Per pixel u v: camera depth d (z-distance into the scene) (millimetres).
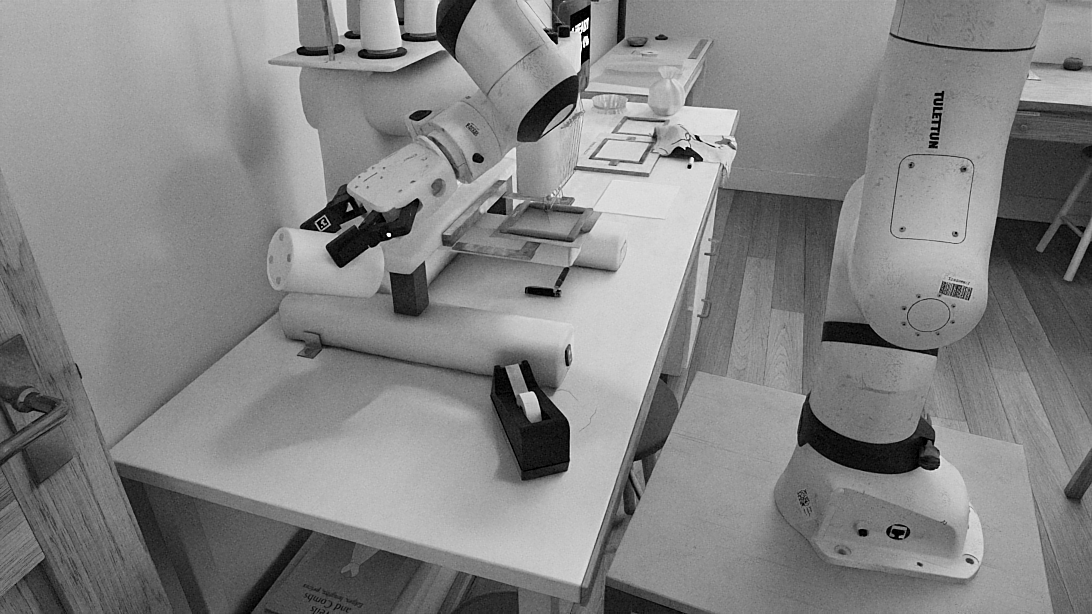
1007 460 913
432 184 829
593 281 1367
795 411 1007
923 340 601
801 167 3729
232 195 1152
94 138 898
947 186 588
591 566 797
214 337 1160
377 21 975
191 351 1115
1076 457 2048
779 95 3598
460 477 920
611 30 3433
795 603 738
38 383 686
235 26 1101
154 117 982
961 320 583
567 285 1355
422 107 1097
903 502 751
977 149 581
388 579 1316
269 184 1234
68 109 858
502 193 1329
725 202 3728
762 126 3695
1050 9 3072
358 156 1164
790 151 3709
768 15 3443
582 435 987
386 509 874
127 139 945
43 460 703
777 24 3449
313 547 1382
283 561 1440
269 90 1198
